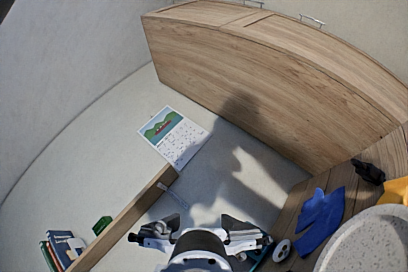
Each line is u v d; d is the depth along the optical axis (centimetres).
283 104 54.9
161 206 67.1
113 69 112.8
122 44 105.9
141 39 117.6
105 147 86.7
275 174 73.7
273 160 78.4
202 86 84.3
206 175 75.8
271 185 70.6
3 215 48.3
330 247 7.0
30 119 68.1
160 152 83.2
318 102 42.7
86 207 64.5
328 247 7.2
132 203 50.0
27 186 67.0
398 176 12.9
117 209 65.4
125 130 93.8
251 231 14.9
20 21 35.0
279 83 49.7
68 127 98.0
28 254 39.1
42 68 62.4
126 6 86.8
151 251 54.3
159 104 105.5
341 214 23.7
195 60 71.8
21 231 46.7
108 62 105.1
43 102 73.2
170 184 71.8
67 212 61.4
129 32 104.0
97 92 111.2
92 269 45.2
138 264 50.1
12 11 27.6
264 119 68.9
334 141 46.6
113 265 48.3
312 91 42.0
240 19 55.3
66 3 52.4
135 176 76.1
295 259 27.5
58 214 59.7
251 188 70.6
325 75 35.1
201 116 97.8
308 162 65.4
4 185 55.8
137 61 128.9
